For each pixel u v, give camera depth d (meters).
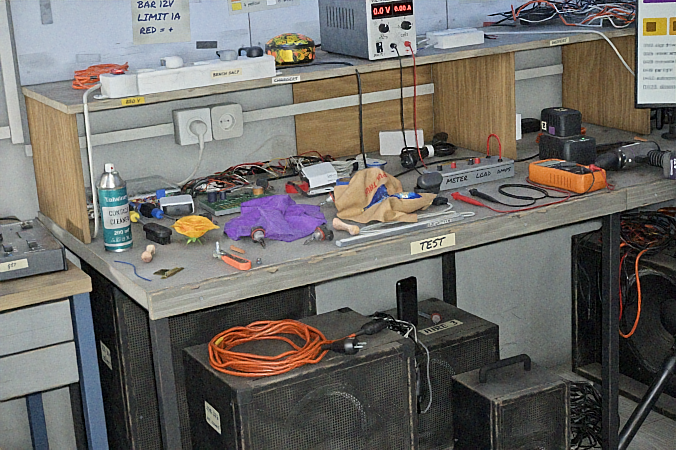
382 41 2.729
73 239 2.524
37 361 2.231
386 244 2.356
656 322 3.245
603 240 2.729
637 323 3.271
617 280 2.745
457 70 3.121
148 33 2.809
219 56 2.639
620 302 3.126
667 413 3.085
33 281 2.237
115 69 2.458
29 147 2.716
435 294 3.413
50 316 2.225
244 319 2.777
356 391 2.527
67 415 2.923
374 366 2.545
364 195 2.558
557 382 2.751
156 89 2.466
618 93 3.259
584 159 2.870
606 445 2.860
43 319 2.220
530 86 3.424
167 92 2.471
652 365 3.222
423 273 3.376
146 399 2.699
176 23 2.838
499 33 3.094
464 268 3.446
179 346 2.737
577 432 3.110
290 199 2.567
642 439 3.185
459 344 3.084
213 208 2.632
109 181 2.364
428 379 3.002
